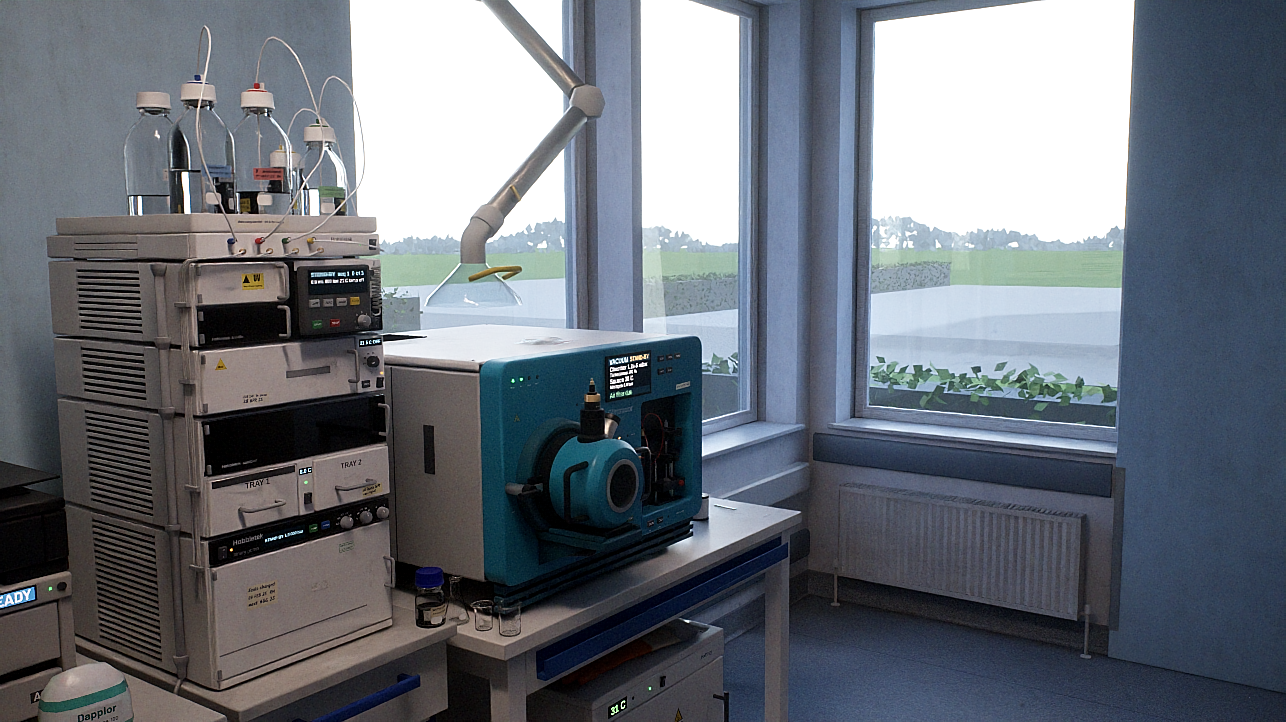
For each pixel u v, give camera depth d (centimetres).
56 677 153.8
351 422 202.2
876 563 461.5
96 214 218.9
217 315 168.2
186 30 232.4
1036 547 421.2
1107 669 405.3
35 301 210.3
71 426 191.6
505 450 206.5
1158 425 398.8
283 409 180.4
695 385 260.3
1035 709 371.4
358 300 185.6
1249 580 386.1
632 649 257.2
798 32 458.1
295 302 179.9
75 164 214.9
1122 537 409.8
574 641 220.6
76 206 215.6
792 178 466.3
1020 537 424.4
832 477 483.3
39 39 207.9
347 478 190.5
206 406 167.1
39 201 209.7
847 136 471.9
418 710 201.6
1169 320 393.2
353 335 191.7
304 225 180.6
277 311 177.1
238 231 170.7
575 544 209.2
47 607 161.7
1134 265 398.3
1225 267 381.1
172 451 171.8
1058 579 417.4
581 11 369.9
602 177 373.8
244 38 243.8
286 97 253.7
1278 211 370.1
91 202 218.0
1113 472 413.4
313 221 182.0
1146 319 397.7
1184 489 395.7
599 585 235.0
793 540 476.5
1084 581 423.6
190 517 172.0
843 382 483.8
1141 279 397.4
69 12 212.2
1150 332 397.3
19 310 207.9
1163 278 393.0
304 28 256.6
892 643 432.7
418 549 223.0
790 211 468.3
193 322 166.8
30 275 209.2
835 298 474.0
